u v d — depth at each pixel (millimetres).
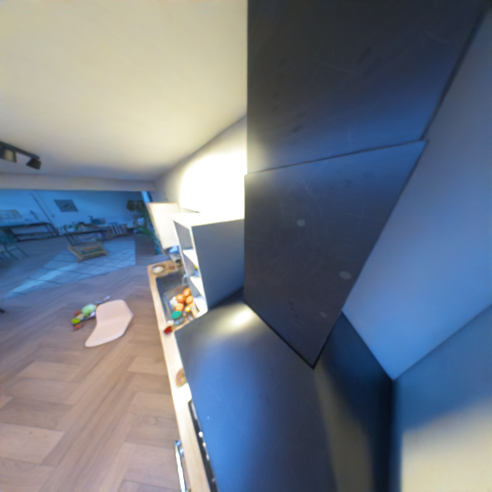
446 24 89
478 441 162
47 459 968
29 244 5290
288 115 182
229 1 209
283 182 212
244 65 312
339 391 283
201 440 619
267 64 184
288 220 225
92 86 370
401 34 103
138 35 253
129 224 7155
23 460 964
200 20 231
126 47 273
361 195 144
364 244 155
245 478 229
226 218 546
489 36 173
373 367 364
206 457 578
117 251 4588
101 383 1360
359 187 144
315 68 147
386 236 302
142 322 2014
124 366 1495
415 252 276
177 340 469
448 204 230
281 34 161
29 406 1212
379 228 141
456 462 172
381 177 129
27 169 1511
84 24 236
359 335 403
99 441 1038
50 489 869
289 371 295
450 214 232
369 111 126
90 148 851
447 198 230
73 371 1453
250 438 255
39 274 3251
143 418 1145
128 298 2487
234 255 596
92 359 1560
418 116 107
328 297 210
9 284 2891
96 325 1970
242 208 687
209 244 485
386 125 121
